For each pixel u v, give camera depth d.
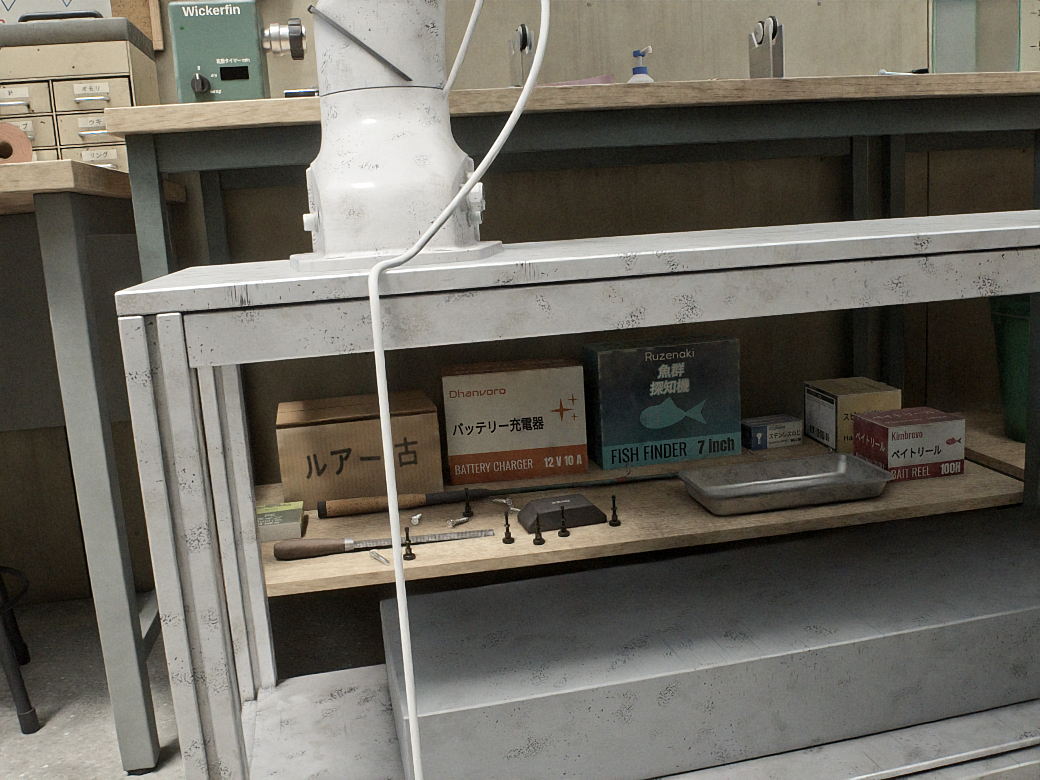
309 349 0.642
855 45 1.824
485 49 1.710
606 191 1.791
